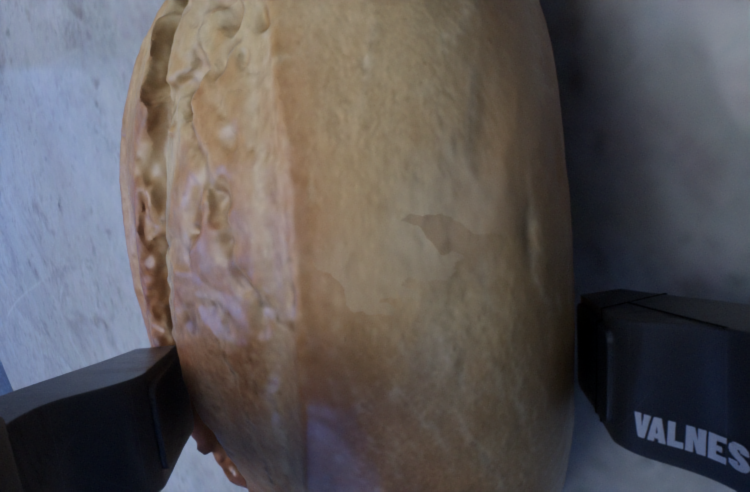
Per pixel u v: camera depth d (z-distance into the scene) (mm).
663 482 119
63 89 347
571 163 128
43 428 107
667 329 84
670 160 108
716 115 100
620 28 111
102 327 369
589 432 134
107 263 345
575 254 131
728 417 78
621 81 114
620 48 112
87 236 360
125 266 328
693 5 99
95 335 380
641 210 116
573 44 121
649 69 108
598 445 132
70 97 342
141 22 268
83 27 313
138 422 116
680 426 84
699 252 107
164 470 121
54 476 108
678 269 111
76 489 111
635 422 91
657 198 112
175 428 127
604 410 98
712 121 101
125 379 116
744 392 75
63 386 117
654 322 86
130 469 115
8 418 102
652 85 108
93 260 360
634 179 116
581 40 119
